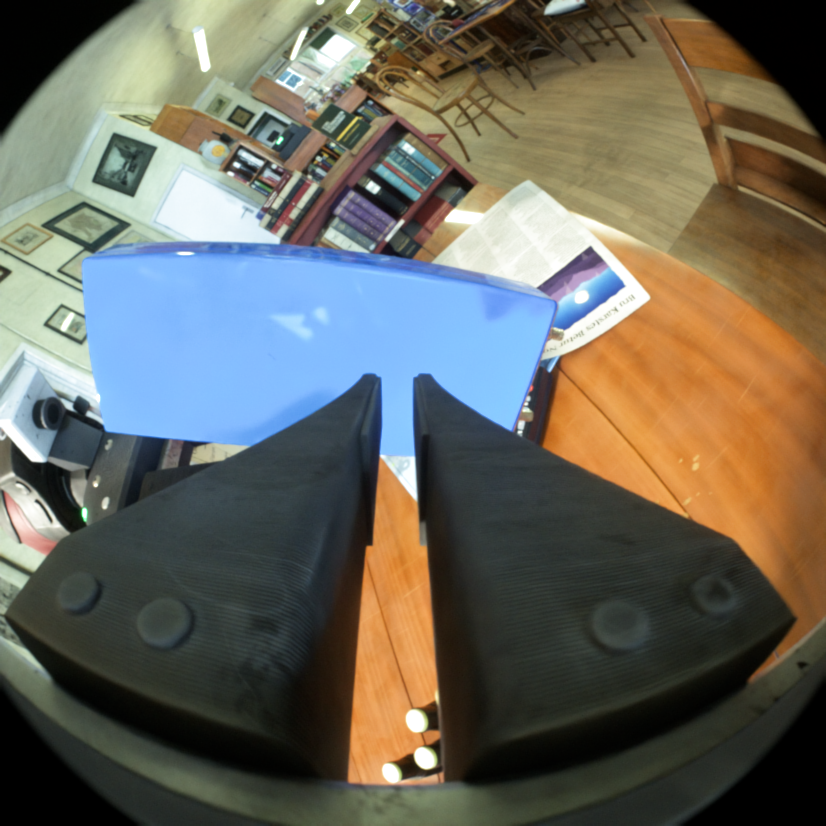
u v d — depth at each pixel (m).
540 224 0.397
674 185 1.015
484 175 2.061
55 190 2.327
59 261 2.040
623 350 0.273
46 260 1.912
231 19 2.967
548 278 0.360
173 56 2.623
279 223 1.476
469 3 1.871
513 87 2.337
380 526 0.416
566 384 0.305
